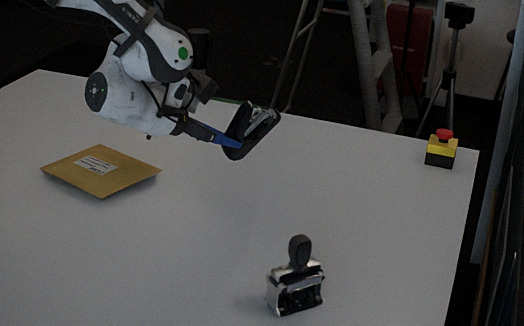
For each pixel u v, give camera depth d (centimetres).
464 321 265.8
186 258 137.4
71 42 536.4
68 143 178.7
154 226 146.9
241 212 154.2
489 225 259.7
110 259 135.3
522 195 147.2
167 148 179.7
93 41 541.1
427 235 150.3
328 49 557.5
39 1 623.7
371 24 542.3
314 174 172.1
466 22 302.2
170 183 163.6
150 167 166.4
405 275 136.7
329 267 137.8
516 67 266.5
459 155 187.1
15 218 145.7
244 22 610.9
